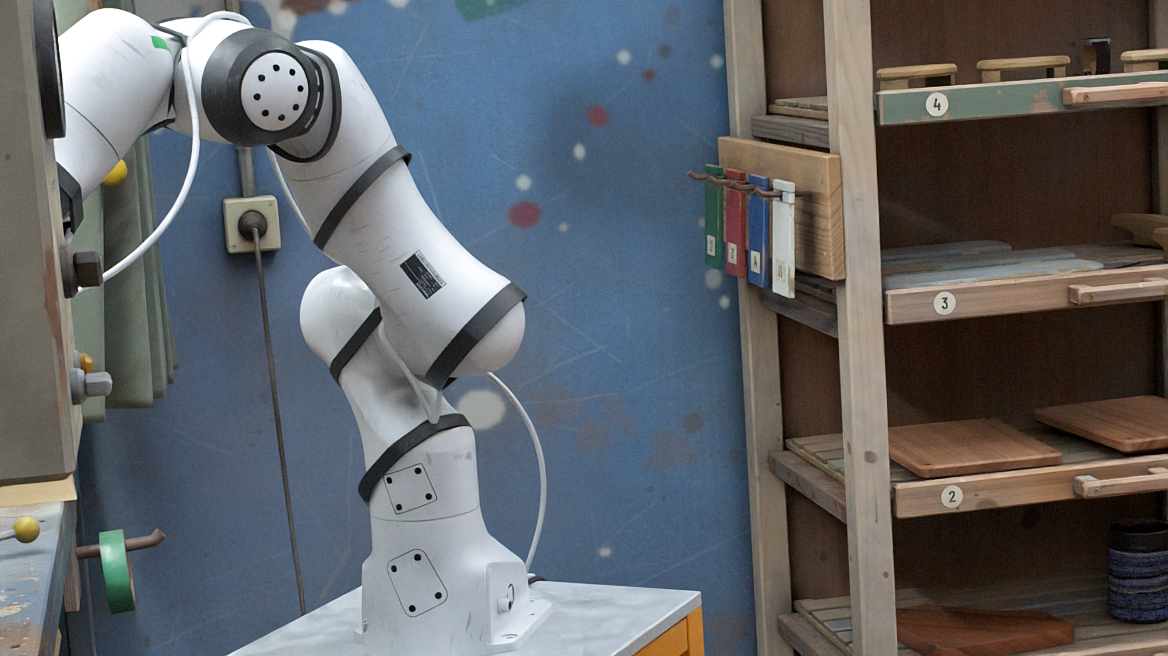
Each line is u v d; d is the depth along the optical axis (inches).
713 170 114.92
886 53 119.74
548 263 119.49
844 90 99.88
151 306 105.07
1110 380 125.16
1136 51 106.13
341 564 119.43
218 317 116.22
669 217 120.53
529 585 93.01
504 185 118.40
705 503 123.24
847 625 116.01
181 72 73.70
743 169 114.54
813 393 121.58
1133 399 118.43
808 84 119.08
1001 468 105.74
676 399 122.05
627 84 119.03
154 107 73.06
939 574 124.64
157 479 116.74
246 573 118.42
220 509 117.65
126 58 71.60
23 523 86.91
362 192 77.95
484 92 117.48
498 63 117.42
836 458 114.11
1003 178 122.14
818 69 119.08
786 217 102.03
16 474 54.47
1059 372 124.44
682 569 123.50
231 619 118.60
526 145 118.35
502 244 118.82
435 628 82.72
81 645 112.59
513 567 86.61
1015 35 121.12
